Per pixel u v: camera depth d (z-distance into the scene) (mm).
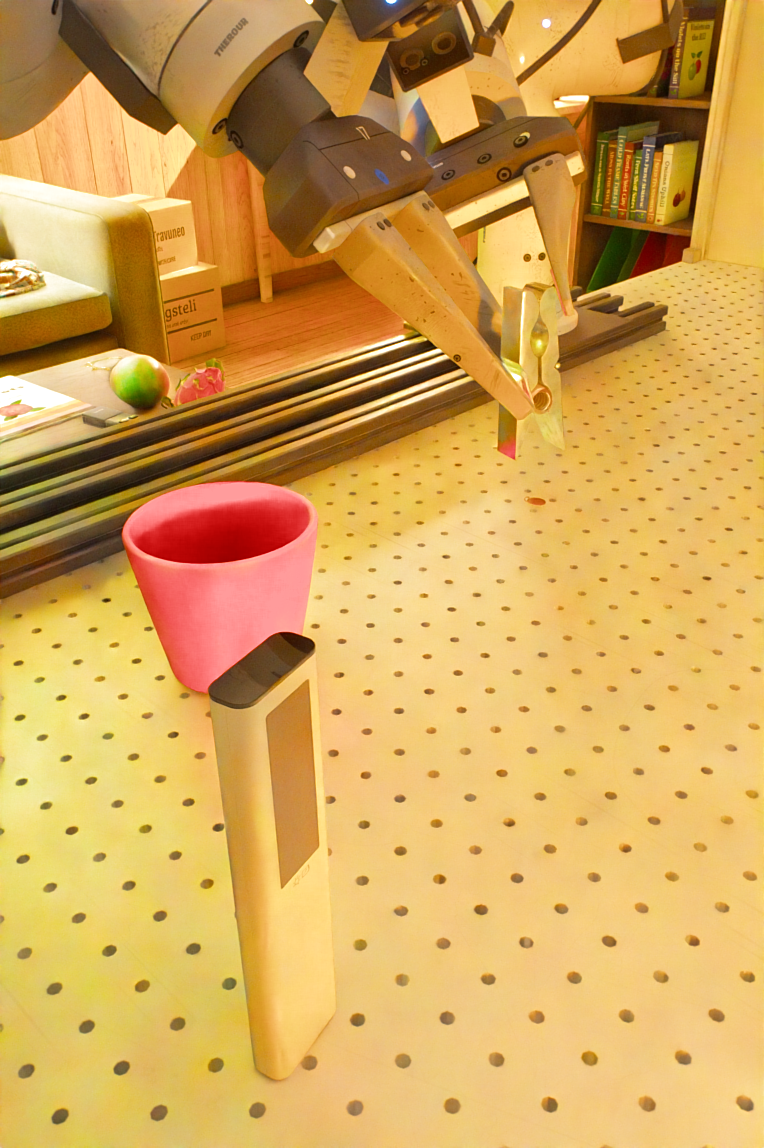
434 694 584
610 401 991
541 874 466
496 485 828
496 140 556
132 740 551
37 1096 377
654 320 1169
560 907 453
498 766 530
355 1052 390
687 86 2934
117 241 2516
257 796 310
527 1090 377
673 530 757
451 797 510
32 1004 411
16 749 546
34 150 3197
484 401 982
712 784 518
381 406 905
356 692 587
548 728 557
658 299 1303
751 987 415
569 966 423
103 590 688
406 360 1010
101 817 501
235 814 316
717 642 628
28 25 393
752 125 1372
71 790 518
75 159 3303
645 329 1153
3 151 3129
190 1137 363
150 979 420
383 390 962
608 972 421
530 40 923
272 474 820
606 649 623
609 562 716
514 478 839
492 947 432
